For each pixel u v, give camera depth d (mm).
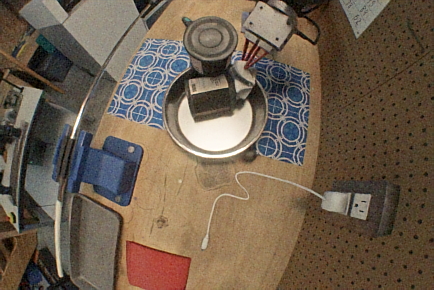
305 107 398
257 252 328
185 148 305
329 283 156
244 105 395
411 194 88
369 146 193
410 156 103
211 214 347
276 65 426
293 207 350
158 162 376
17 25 611
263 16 218
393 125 143
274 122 390
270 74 419
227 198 358
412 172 95
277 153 374
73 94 1438
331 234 220
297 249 304
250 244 333
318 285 176
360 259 128
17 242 665
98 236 328
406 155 111
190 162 376
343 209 166
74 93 1440
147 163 376
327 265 187
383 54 155
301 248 291
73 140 256
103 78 1461
